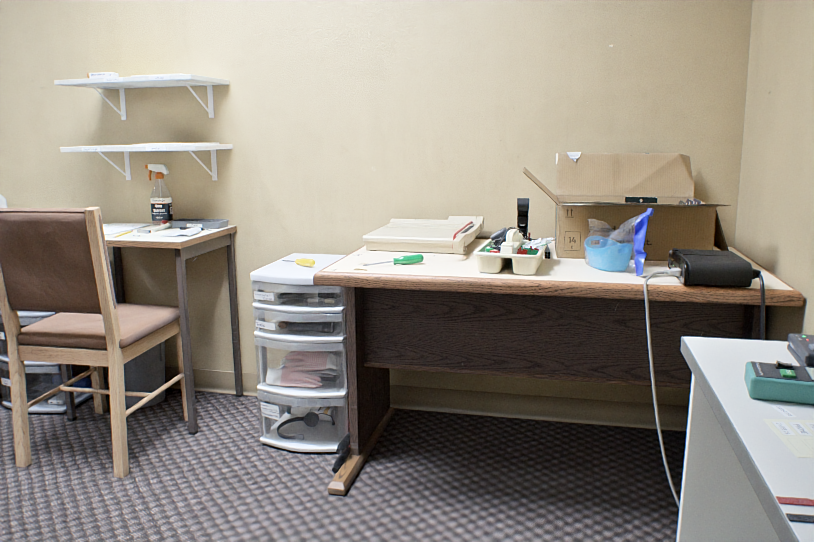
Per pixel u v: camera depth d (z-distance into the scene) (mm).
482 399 2761
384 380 2652
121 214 2971
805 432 753
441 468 2325
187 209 2894
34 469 2307
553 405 2699
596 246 2062
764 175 2093
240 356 2948
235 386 2960
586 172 2421
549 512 2044
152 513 2042
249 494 2157
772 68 2035
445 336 2278
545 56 2455
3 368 2834
